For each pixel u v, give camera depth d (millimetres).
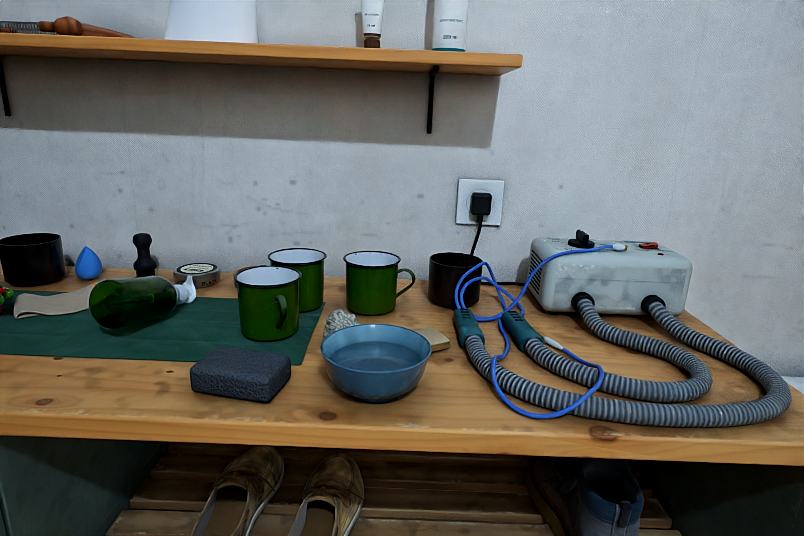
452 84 894
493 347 702
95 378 583
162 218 965
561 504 789
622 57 880
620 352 703
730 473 701
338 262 987
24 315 727
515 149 925
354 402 556
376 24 779
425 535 789
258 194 951
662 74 887
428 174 938
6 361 612
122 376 589
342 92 899
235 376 543
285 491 867
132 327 715
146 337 686
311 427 515
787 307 1007
